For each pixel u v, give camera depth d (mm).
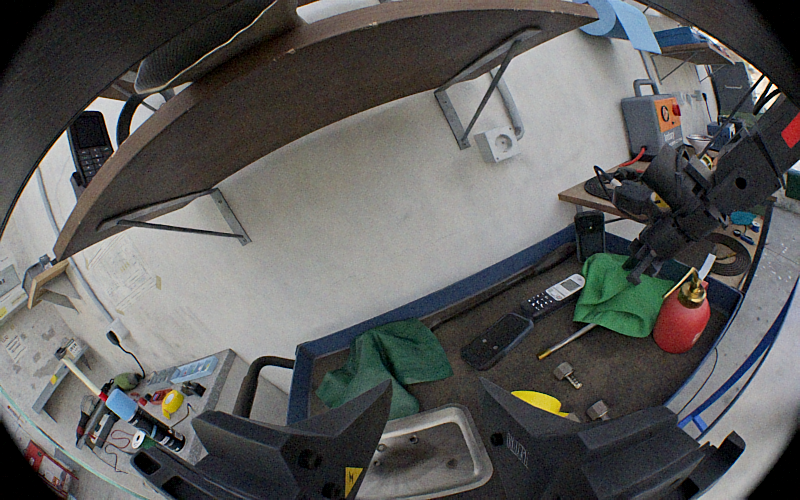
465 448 231
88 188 91
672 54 334
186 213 401
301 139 404
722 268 528
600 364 257
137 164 111
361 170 448
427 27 125
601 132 504
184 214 401
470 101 430
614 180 250
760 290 381
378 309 569
